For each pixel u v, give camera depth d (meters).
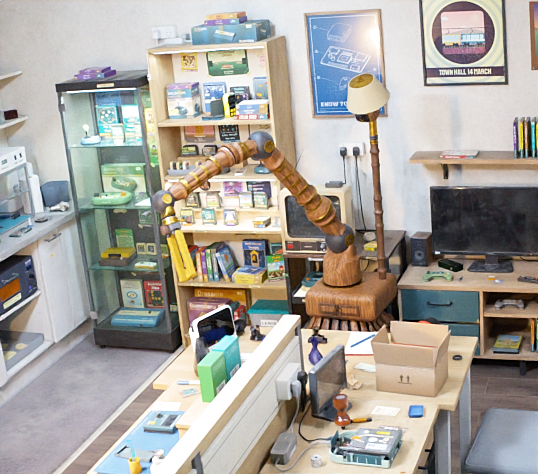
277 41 5.165
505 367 5.161
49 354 5.720
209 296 5.836
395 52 5.122
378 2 5.063
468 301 4.958
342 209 5.018
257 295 5.846
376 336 3.444
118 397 5.252
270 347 3.112
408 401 3.346
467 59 5.005
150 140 5.742
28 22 5.792
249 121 5.187
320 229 5.111
